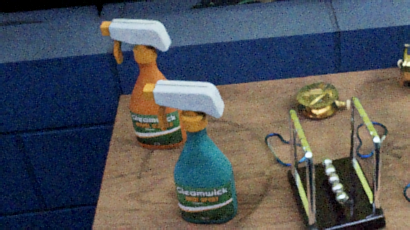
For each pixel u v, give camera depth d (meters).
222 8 1.236
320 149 1.022
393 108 1.109
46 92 1.129
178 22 1.193
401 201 0.924
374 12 1.215
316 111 1.088
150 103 0.978
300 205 0.895
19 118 1.148
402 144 1.029
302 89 1.115
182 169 0.847
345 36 1.167
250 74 1.177
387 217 0.899
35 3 1.268
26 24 1.195
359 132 1.056
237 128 1.069
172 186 0.955
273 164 0.994
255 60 1.163
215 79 1.171
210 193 0.857
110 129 1.192
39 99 1.134
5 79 1.102
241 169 0.985
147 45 0.942
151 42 0.933
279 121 1.083
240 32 1.159
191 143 0.829
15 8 1.251
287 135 1.052
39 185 1.234
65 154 1.205
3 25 1.192
